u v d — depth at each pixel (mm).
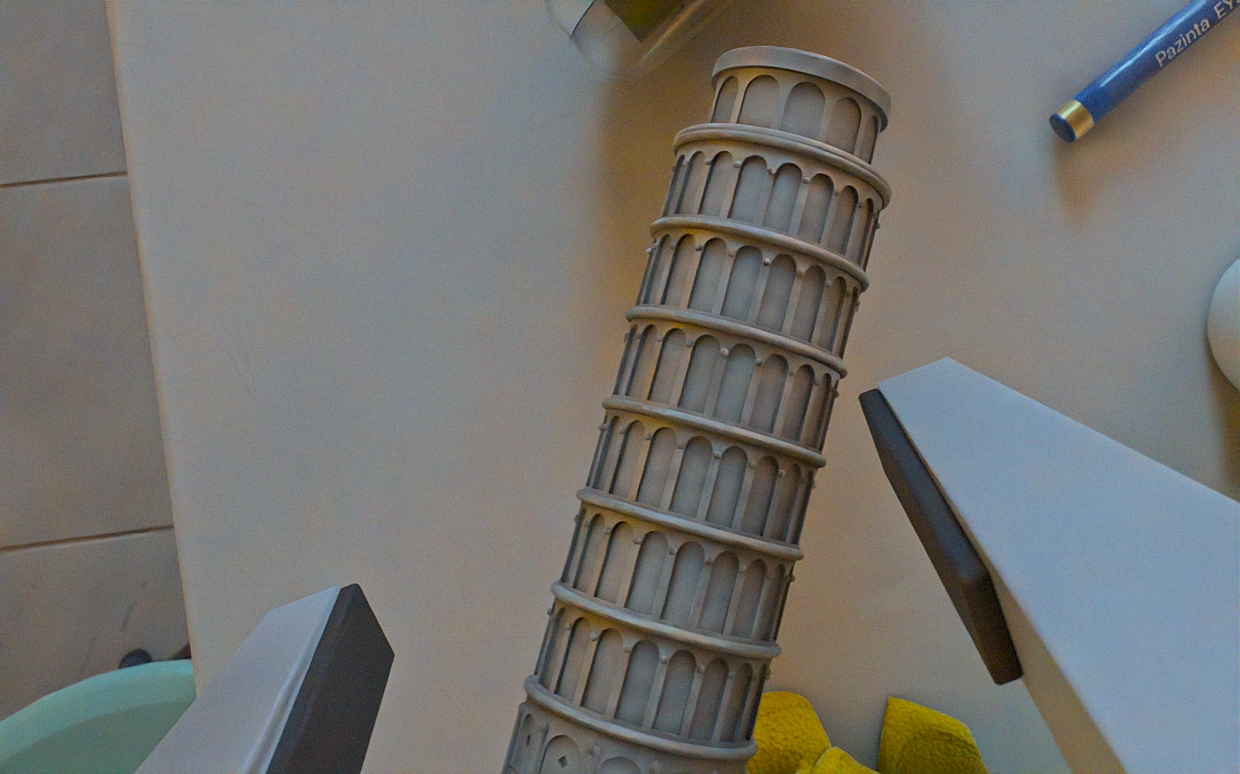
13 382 985
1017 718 272
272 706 89
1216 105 271
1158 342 272
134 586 998
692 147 102
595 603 93
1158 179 270
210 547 256
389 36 256
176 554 1000
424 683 261
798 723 259
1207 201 271
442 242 258
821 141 100
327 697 93
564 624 96
